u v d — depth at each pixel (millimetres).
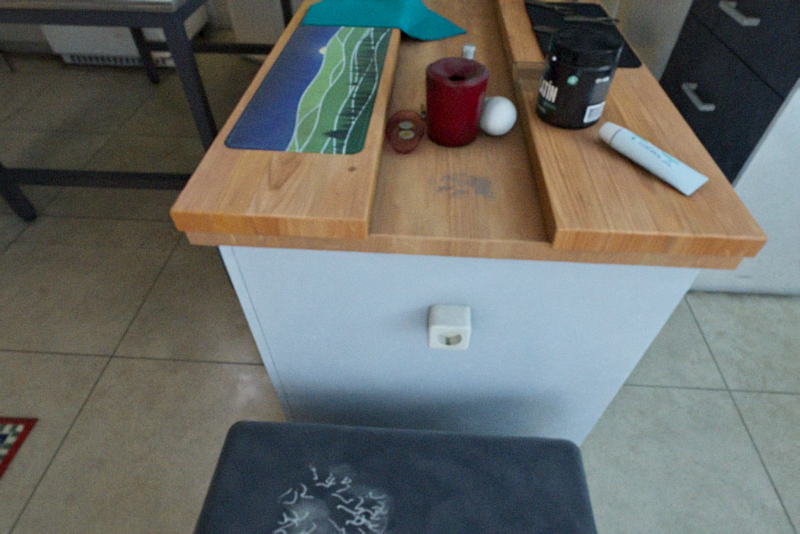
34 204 1852
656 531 1069
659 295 659
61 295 1530
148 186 1632
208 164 622
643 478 1151
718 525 1079
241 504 693
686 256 577
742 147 1256
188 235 598
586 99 659
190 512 1083
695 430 1239
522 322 721
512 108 715
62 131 2236
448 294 682
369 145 660
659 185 603
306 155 640
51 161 2060
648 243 549
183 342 1409
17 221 1780
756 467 1173
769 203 1311
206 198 572
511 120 718
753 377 1353
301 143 659
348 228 557
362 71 826
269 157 636
